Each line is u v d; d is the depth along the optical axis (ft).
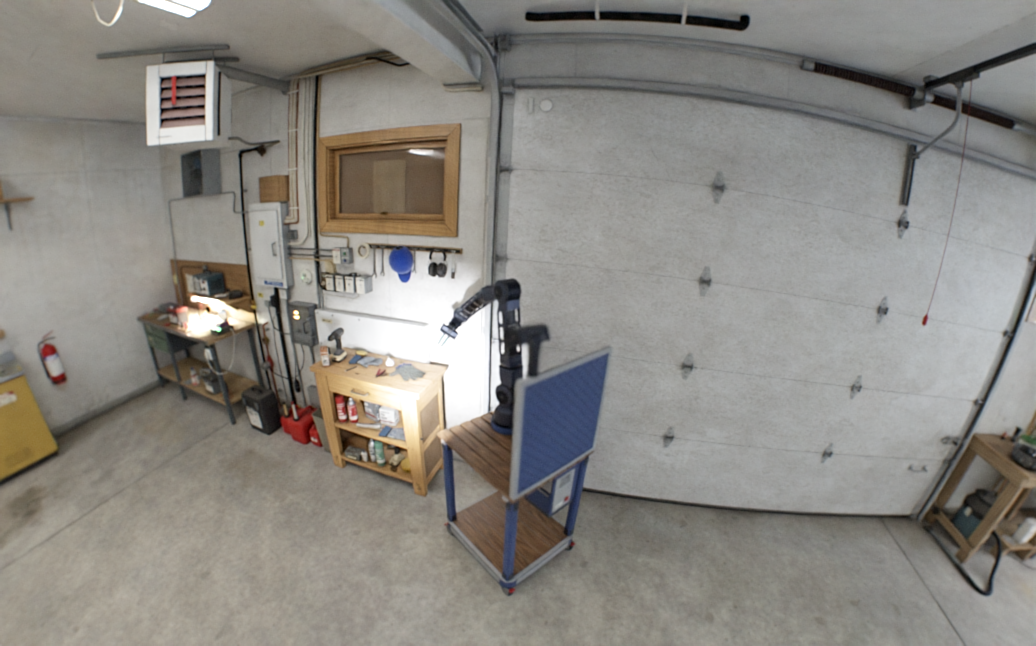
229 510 6.511
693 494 7.706
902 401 5.687
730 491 7.434
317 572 5.623
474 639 4.834
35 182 5.761
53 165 6.136
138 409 9.156
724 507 7.592
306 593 5.151
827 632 4.271
